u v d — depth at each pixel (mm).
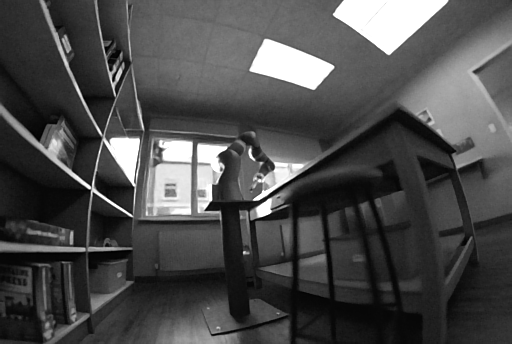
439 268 399
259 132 3476
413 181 517
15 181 454
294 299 439
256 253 1847
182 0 1300
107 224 1614
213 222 2655
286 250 2885
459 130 1746
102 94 1002
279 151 3492
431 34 1587
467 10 1066
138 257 2052
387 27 1795
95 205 1160
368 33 1941
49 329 296
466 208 865
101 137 944
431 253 427
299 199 503
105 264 1034
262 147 3368
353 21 1791
